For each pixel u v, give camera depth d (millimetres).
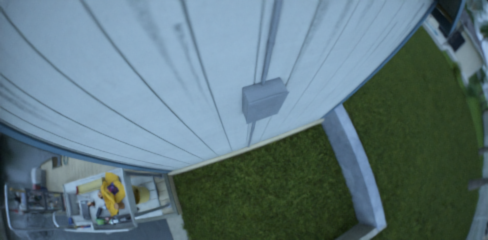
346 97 1639
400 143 1787
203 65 507
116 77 371
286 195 2041
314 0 356
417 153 1712
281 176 2146
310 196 2070
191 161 1877
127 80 405
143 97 511
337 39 576
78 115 402
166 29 319
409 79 2314
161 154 1206
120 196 1103
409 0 325
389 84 2222
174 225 1905
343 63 807
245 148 2191
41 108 251
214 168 2200
